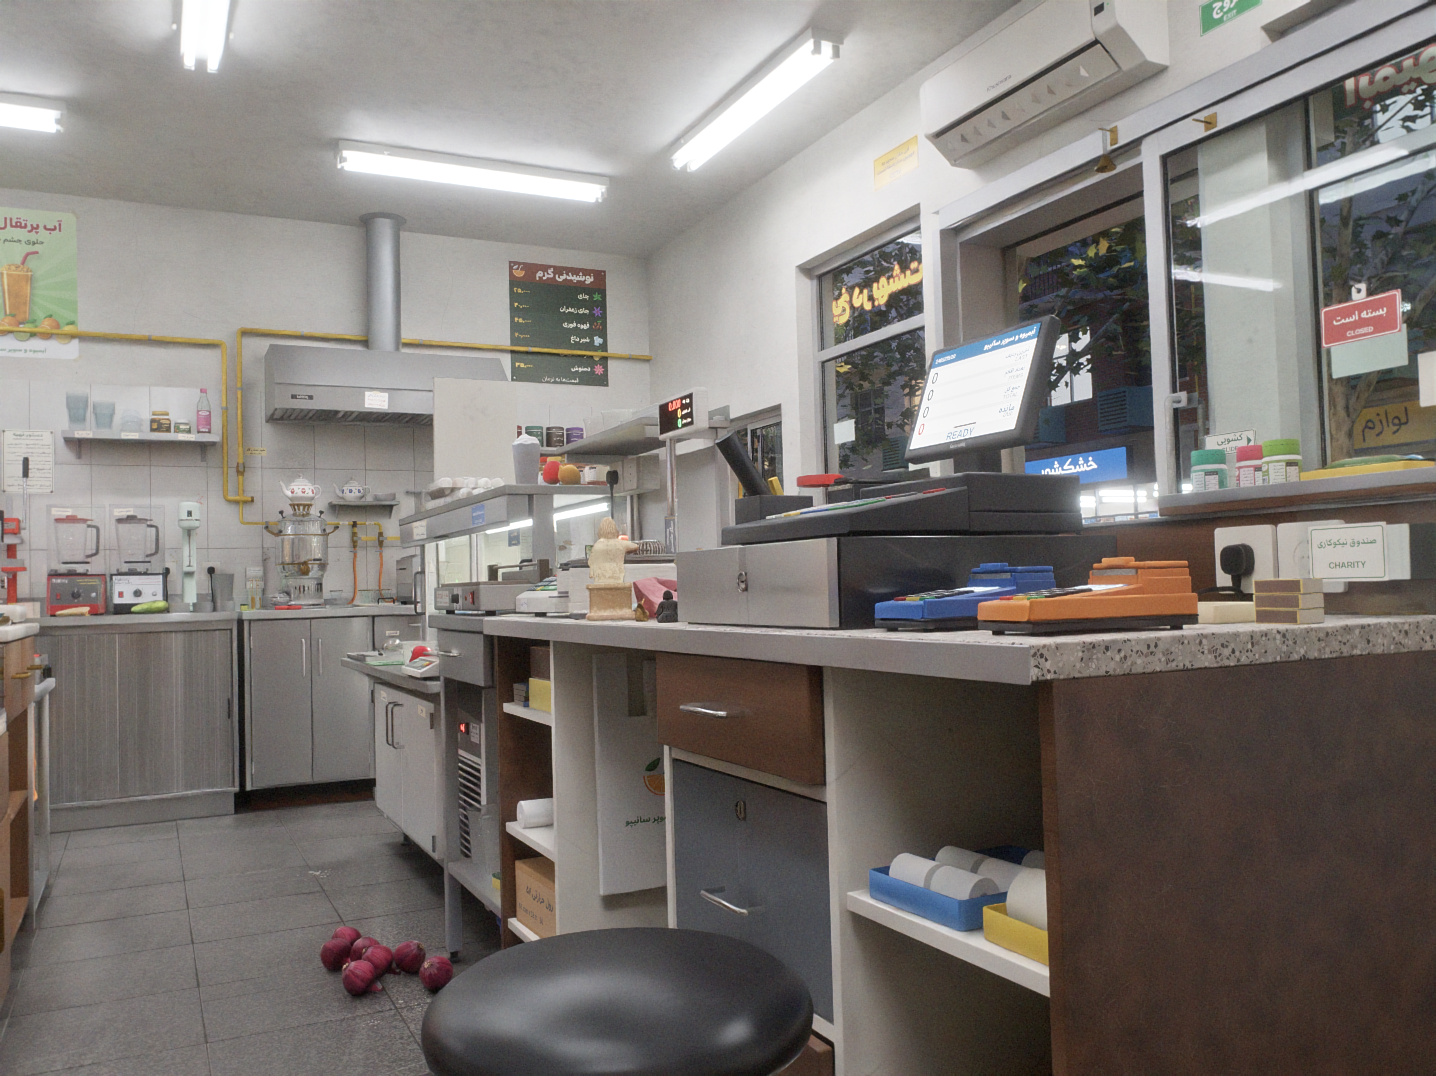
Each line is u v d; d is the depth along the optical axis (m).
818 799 1.274
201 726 5.063
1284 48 2.895
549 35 4.025
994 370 1.535
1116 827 0.961
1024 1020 1.335
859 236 4.808
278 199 5.602
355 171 5.263
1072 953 0.933
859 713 1.254
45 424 5.364
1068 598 1.033
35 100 4.387
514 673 2.434
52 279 5.407
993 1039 1.314
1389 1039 1.104
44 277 5.393
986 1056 1.308
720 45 4.135
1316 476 1.368
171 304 5.632
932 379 1.664
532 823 2.336
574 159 5.193
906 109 4.462
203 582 5.634
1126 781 0.968
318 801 5.314
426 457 6.146
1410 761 1.137
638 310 6.741
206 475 5.662
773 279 5.416
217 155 5.024
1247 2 3.078
